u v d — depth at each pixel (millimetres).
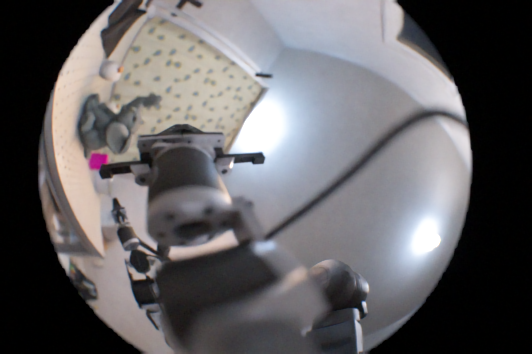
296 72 1791
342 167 1402
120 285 426
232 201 75
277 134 1964
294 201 1745
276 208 1895
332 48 1264
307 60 1665
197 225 78
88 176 217
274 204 1920
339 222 1355
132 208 1283
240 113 1042
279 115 1958
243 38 1434
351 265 1130
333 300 84
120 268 581
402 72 596
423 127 646
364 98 1197
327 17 714
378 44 575
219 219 70
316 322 71
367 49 790
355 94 1270
